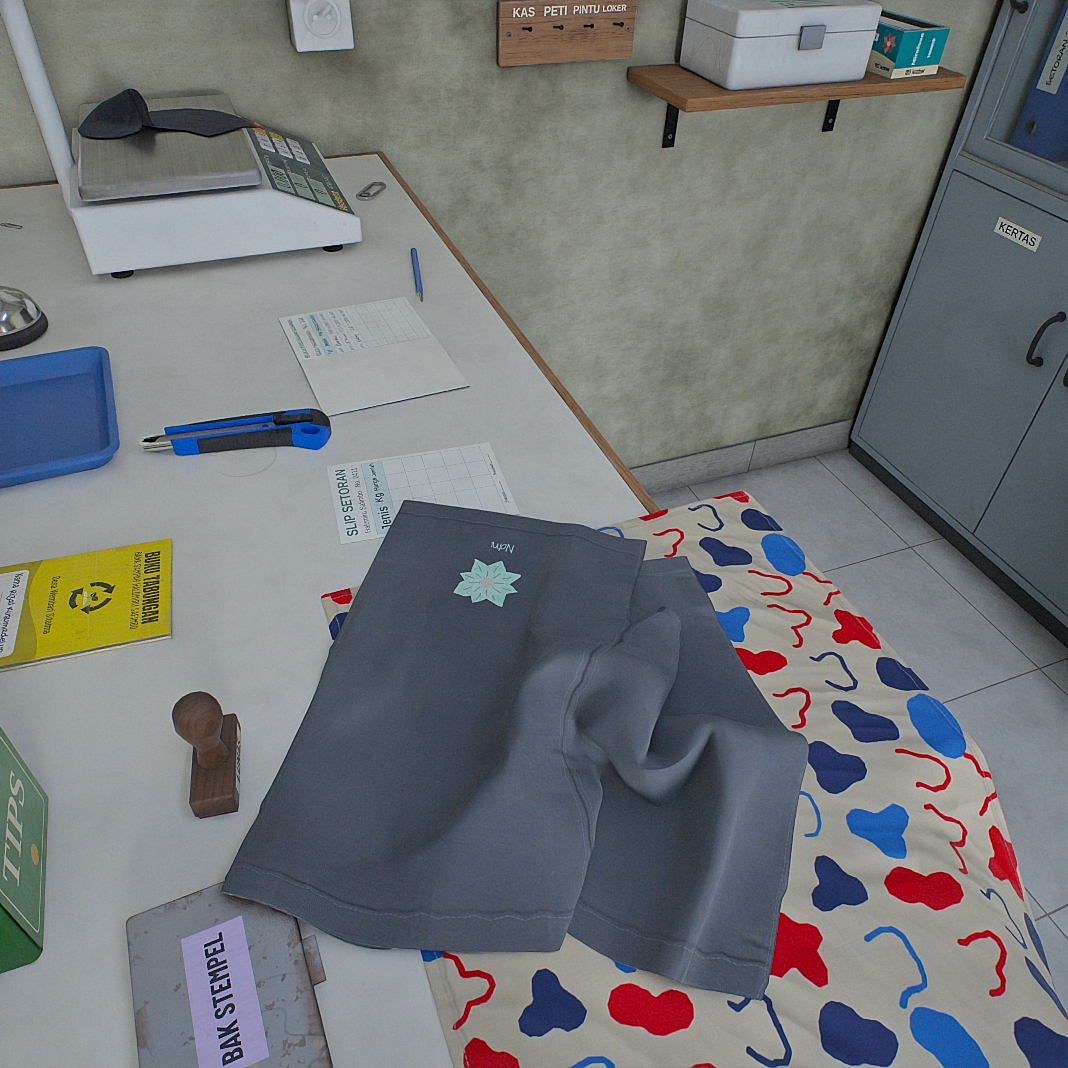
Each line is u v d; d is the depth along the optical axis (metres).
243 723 0.533
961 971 0.431
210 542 0.657
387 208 1.183
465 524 0.678
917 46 1.400
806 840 0.483
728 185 1.654
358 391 0.820
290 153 1.134
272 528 0.672
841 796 0.504
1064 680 1.731
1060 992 1.274
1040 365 1.690
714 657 0.579
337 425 0.782
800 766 0.505
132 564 0.630
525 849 0.453
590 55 1.379
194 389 0.820
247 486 0.711
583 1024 0.407
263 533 0.667
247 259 1.045
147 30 1.155
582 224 1.590
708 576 0.641
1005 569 1.890
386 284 1.004
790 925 0.446
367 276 1.019
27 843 0.437
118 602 0.600
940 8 1.579
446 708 0.541
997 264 1.733
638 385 1.903
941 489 2.014
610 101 1.458
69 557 0.634
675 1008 0.414
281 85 1.257
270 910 0.430
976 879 0.480
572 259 1.630
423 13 1.265
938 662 1.757
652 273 1.721
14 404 0.785
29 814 0.450
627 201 1.594
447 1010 0.411
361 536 0.667
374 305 0.956
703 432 2.083
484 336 0.916
